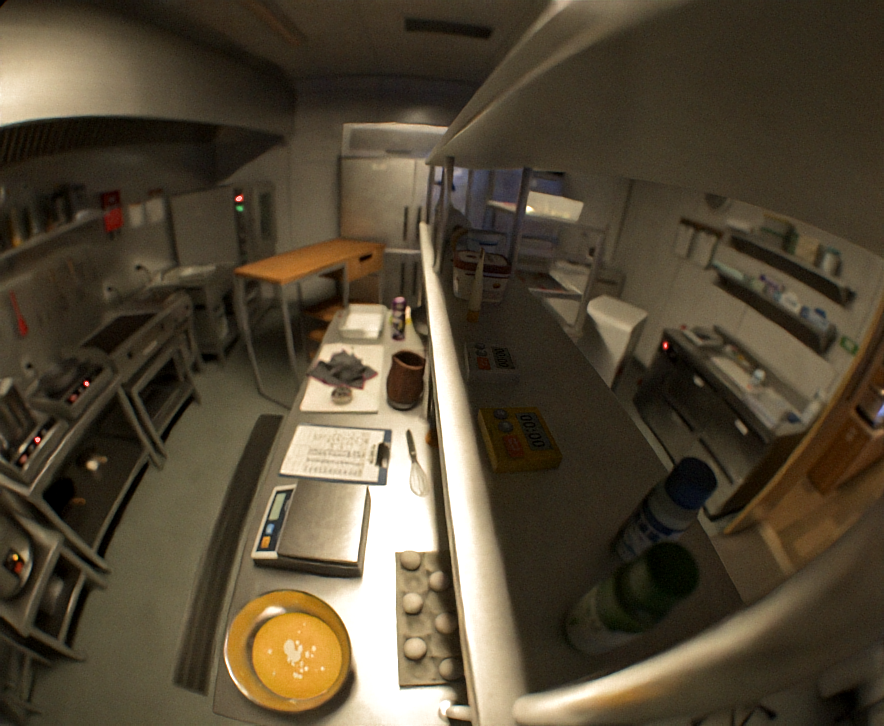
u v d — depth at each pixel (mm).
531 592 216
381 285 2575
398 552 687
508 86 119
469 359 448
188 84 928
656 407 2288
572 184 3157
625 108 105
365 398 1141
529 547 249
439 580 607
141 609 882
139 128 1227
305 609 528
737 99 53
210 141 2211
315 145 2647
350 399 1107
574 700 88
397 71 2226
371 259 2308
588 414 405
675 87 65
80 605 717
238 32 1017
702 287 2356
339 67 2029
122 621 787
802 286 1389
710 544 248
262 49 1366
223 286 2286
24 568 423
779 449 1326
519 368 478
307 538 616
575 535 260
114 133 1020
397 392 1078
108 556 1004
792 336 1512
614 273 3356
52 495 911
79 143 784
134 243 1686
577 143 227
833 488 1887
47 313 939
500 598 211
